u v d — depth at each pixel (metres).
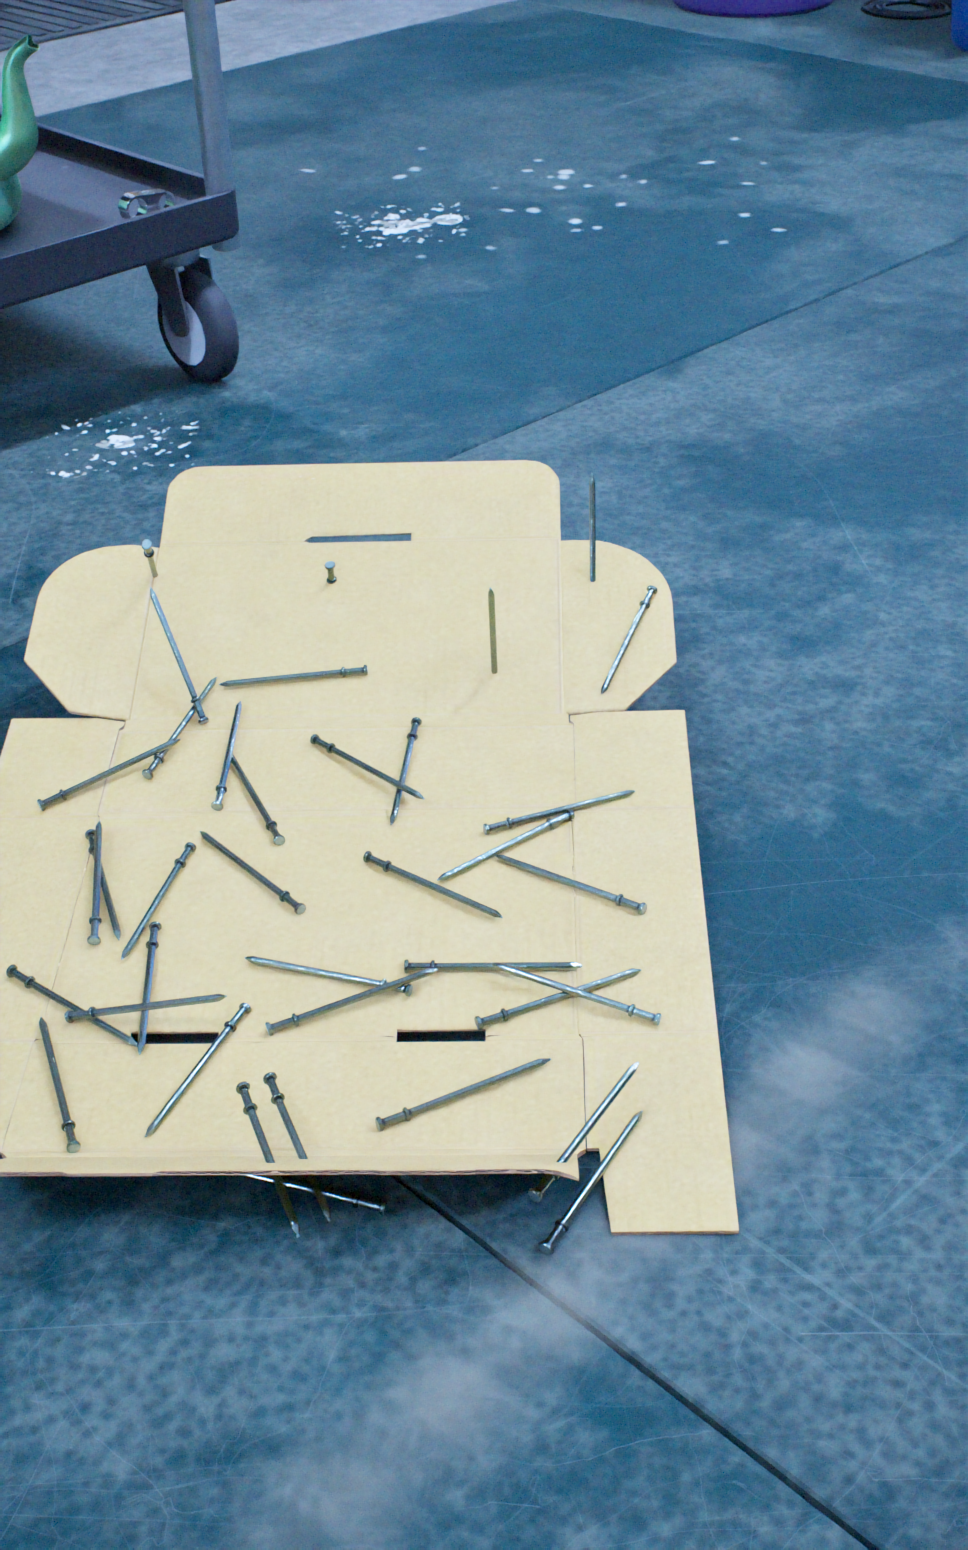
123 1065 0.899
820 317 1.732
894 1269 0.794
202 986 0.940
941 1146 0.852
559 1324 0.775
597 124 2.308
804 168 2.126
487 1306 0.784
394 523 1.205
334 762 1.076
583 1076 0.898
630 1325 0.774
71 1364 0.766
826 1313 0.776
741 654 1.225
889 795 1.086
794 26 2.714
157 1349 0.771
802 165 2.136
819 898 1.007
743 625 1.257
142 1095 0.883
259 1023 0.918
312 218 2.030
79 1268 0.809
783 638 1.241
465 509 1.209
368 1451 0.727
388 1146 0.853
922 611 1.265
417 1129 0.861
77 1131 0.867
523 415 1.564
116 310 1.808
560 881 0.987
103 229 1.472
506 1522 0.699
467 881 0.994
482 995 0.928
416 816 1.037
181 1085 0.882
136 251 1.502
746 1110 0.876
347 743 1.089
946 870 1.025
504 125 2.318
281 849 1.020
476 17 2.829
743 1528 0.694
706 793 1.094
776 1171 0.843
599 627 1.141
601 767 1.063
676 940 0.953
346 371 1.659
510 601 1.159
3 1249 0.819
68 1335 0.779
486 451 1.506
